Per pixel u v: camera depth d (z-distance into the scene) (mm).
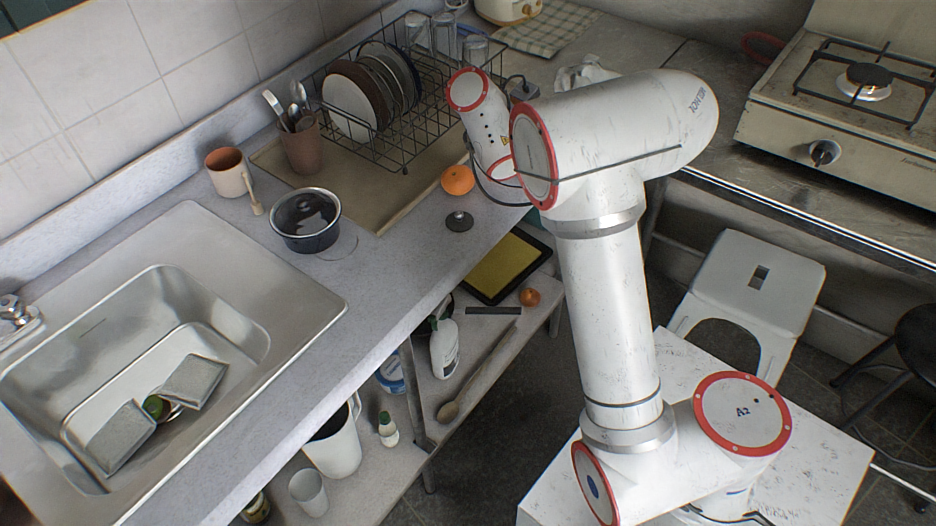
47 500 923
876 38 1345
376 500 1478
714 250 1777
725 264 1742
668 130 633
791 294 1666
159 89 1258
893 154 1176
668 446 739
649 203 2130
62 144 1155
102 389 1238
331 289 1165
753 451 750
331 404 1017
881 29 1330
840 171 1258
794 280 1696
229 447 969
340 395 1027
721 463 763
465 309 1766
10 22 733
